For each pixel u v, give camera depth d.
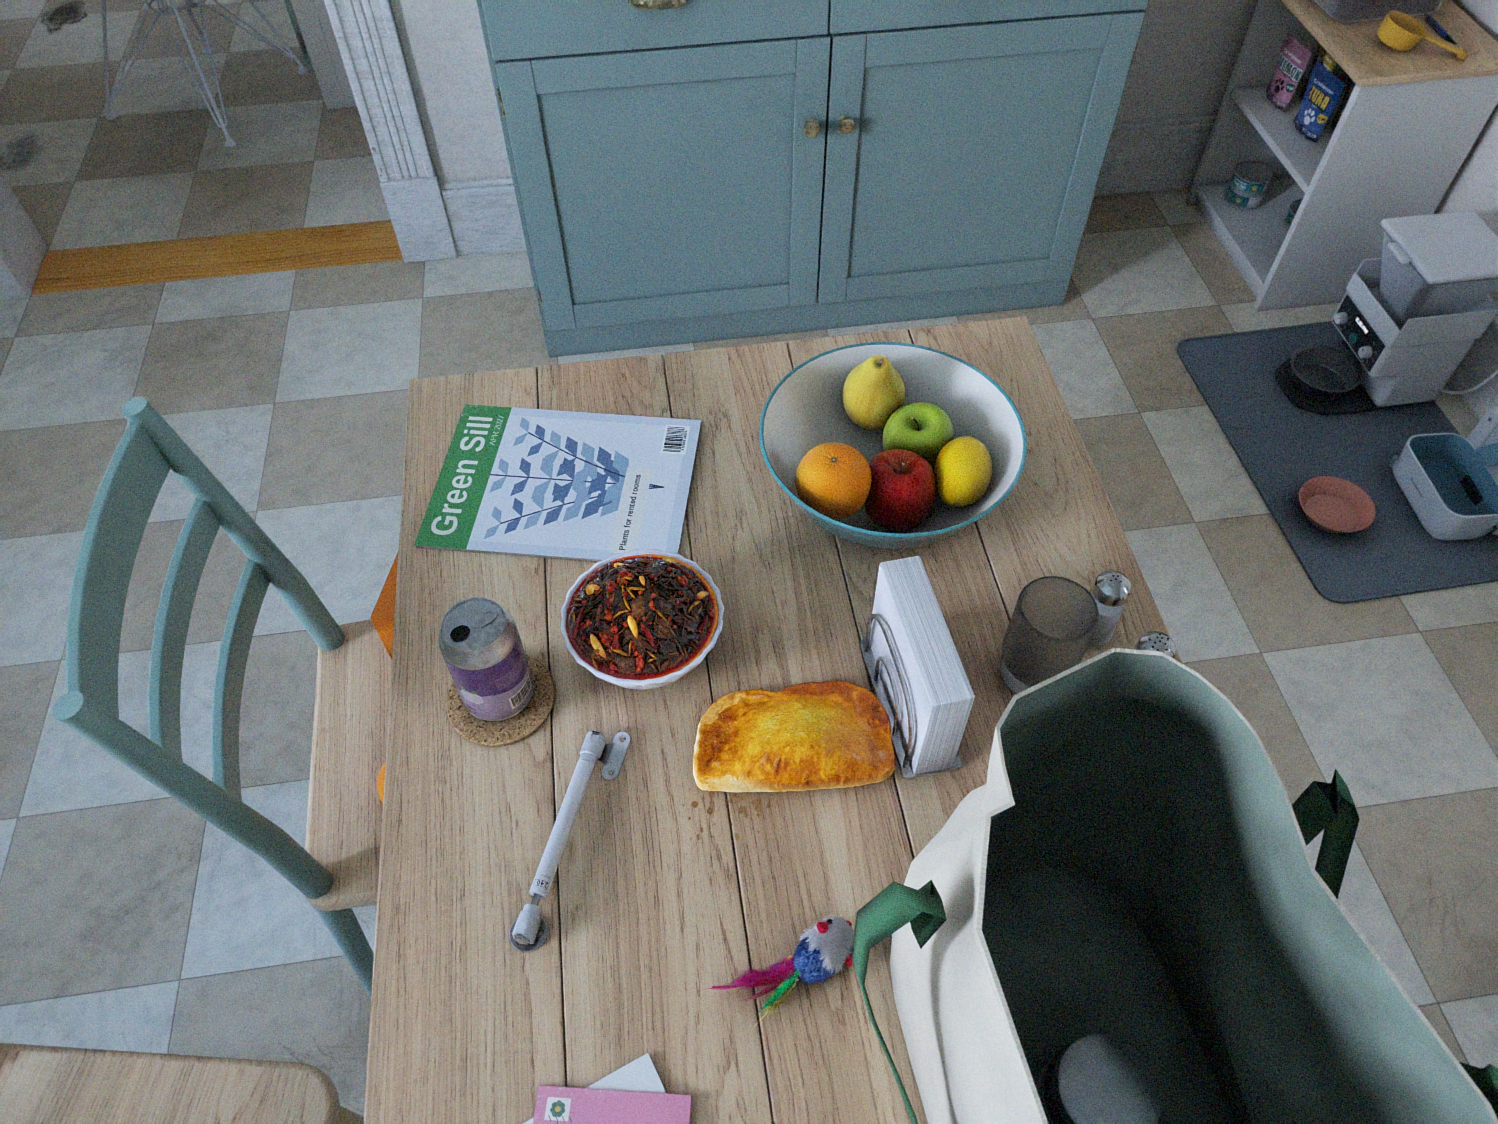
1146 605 1.081
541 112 1.929
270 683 1.899
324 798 1.284
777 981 0.854
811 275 2.294
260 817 1.087
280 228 2.677
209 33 3.249
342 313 2.486
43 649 1.943
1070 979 0.862
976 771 0.974
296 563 2.056
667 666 0.966
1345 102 2.326
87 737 0.889
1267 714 1.854
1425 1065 0.572
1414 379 2.212
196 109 3.000
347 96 2.978
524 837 0.938
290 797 1.770
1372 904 1.657
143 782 1.787
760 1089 0.817
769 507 1.159
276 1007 1.573
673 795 0.961
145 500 1.081
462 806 0.955
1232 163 2.633
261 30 3.258
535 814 0.951
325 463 2.209
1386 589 2.005
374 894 1.216
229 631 1.195
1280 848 0.622
